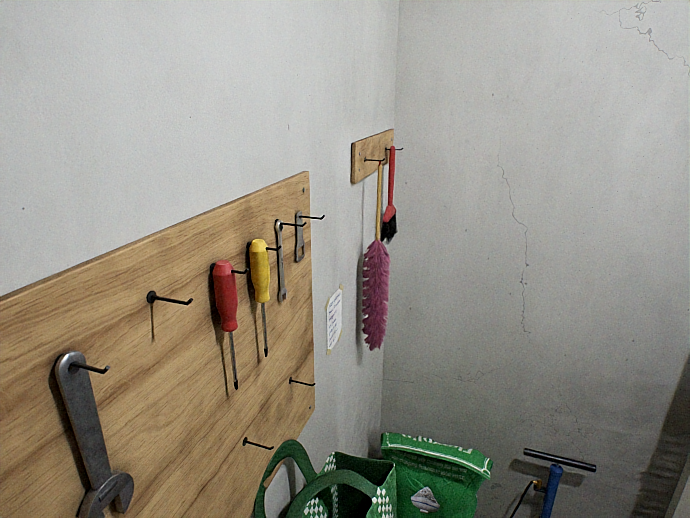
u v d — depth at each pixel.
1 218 0.329
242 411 0.696
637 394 1.495
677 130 1.201
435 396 1.777
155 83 0.455
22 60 0.329
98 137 0.399
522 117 1.317
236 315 0.641
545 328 1.522
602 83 1.221
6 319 0.329
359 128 1.115
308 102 0.810
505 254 1.479
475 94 1.338
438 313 1.641
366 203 1.266
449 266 1.561
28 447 0.359
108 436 0.439
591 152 1.288
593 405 1.562
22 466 0.357
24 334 0.344
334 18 0.874
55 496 0.390
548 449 1.687
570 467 1.682
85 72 0.378
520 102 1.305
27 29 0.329
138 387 0.470
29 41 0.332
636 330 1.422
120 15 0.404
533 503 1.799
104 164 0.409
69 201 0.380
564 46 1.220
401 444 1.596
